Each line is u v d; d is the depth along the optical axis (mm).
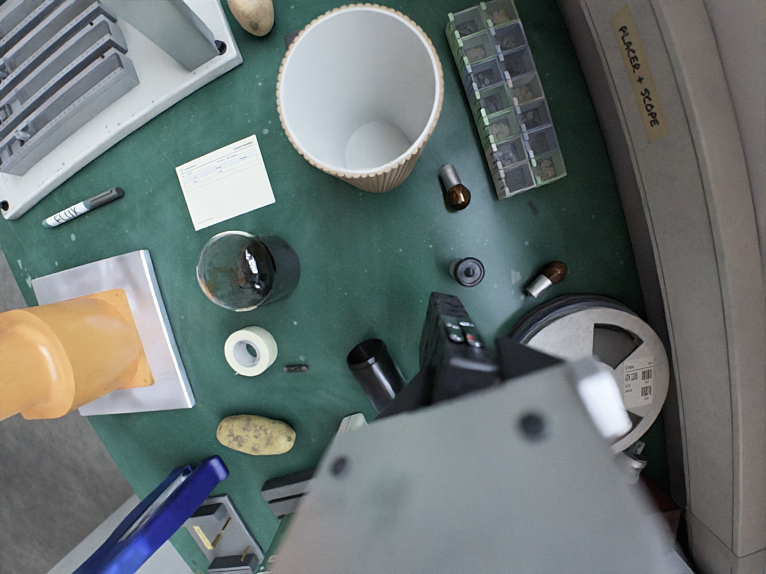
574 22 223
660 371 235
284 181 261
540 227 254
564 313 243
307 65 154
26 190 265
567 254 257
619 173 249
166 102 244
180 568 677
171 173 266
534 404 53
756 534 194
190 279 287
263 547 357
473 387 102
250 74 243
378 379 238
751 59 121
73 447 1332
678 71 140
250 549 352
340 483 66
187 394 304
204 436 325
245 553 340
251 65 242
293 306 285
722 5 122
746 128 137
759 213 147
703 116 141
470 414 61
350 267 273
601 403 65
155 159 264
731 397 178
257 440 279
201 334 298
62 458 1359
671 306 212
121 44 223
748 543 196
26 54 217
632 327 230
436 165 250
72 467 1365
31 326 215
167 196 271
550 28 220
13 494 1480
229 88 247
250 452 284
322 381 299
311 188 261
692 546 261
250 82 245
